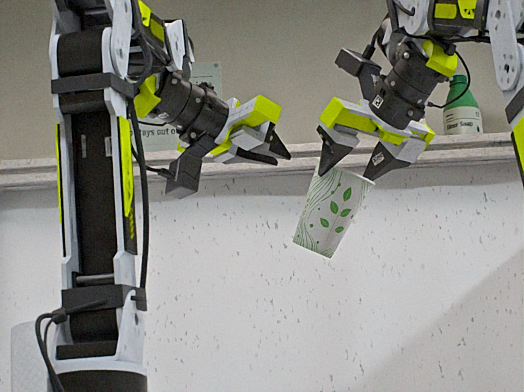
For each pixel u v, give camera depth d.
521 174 1.399
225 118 1.674
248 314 2.165
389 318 2.157
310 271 2.188
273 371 2.139
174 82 1.634
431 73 1.675
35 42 3.146
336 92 3.086
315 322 2.162
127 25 1.405
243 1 3.163
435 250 2.187
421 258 2.185
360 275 2.175
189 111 1.654
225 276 2.183
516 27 1.433
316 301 2.172
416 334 2.149
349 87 3.089
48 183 2.209
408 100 1.693
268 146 1.681
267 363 2.143
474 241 2.193
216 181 2.234
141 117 1.647
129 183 1.353
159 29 1.538
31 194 2.242
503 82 1.442
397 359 2.137
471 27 1.520
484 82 3.084
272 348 2.150
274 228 2.210
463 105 2.903
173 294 2.180
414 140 1.762
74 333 1.304
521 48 1.422
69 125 1.372
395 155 1.764
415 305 2.163
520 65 1.420
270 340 2.154
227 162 1.747
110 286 1.302
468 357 2.133
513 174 2.221
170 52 1.565
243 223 2.211
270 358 2.145
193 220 2.215
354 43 3.122
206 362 2.141
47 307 2.183
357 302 2.161
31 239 2.218
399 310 2.162
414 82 1.683
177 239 2.207
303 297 2.176
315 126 3.062
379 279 2.175
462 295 2.164
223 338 2.152
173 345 2.154
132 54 1.592
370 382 2.122
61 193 1.346
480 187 2.221
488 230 2.198
